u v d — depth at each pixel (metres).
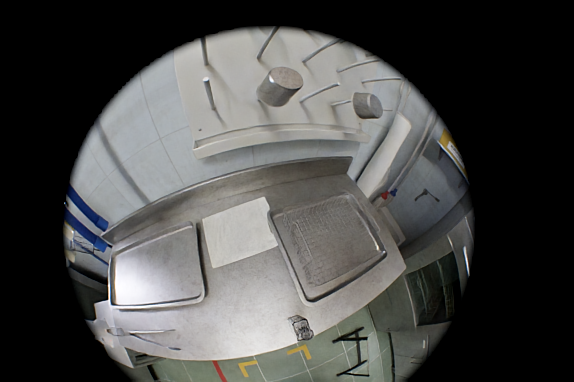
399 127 0.267
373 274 0.361
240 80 0.178
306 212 0.469
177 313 0.306
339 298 0.335
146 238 0.398
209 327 0.296
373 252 0.394
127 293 0.301
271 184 0.527
